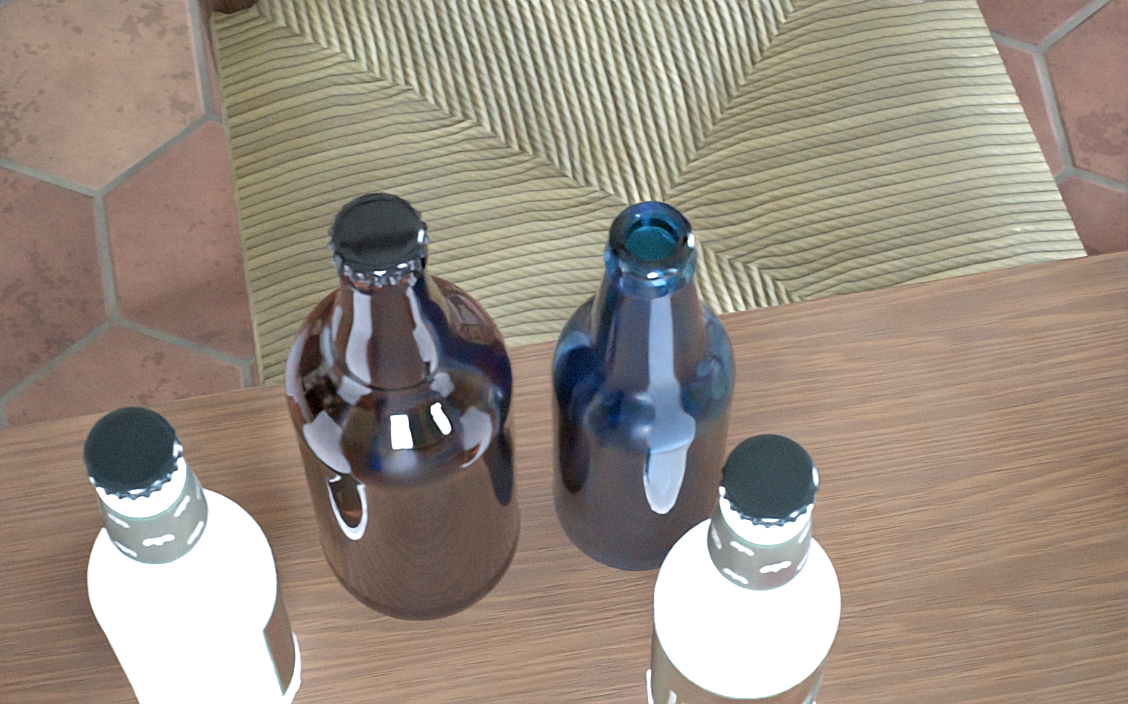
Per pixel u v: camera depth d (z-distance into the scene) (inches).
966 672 42.70
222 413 44.18
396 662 42.74
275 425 44.11
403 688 42.59
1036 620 43.00
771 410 44.22
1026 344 44.63
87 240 78.04
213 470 43.84
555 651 42.81
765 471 33.99
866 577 43.24
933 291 44.95
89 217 78.29
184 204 78.44
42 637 42.87
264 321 58.35
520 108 59.80
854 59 60.01
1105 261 45.14
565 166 59.40
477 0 60.52
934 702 42.53
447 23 60.32
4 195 78.53
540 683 42.63
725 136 59.67
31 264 77.78
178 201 78.47
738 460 34.04
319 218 58.77
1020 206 59.03
